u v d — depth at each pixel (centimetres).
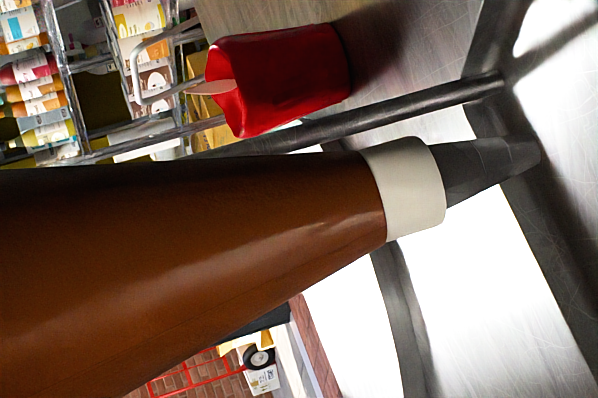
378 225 27.8
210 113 481.3
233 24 83.5
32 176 26.2
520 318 42.7
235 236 26.1
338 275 67.2
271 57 54.5
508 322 44.2
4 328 24.0
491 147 29.0
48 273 24.5
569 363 39.3
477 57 36.4
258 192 26.7
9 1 366.6
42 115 497.0
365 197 27.5
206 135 508.9
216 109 482.3
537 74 34.0
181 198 26.1
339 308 69.9
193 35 487.6
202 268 25.8
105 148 460.6
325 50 55.2
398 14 46.0
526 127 35.9
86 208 25.4
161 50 420.0
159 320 25.6
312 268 27.3
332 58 55.2
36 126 494.4
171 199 26.1
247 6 76.3
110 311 24.9
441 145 28.9
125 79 432.5
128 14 398.7
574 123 32.6
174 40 485.9
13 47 418.5
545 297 39.6
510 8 34.2
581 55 31.0
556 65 32.6
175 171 26.8
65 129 449.7
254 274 26.4
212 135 489.0
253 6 74.3
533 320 41.4
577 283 35.0
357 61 54.0
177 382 972.4
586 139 32.2
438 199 28.1
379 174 27.8
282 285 27.0
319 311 77.0
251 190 26.7
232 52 54.4
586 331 34.4
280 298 27.4
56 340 24.5
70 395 25.2
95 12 816.1
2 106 556.1
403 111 35.8
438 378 56.9
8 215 24.9
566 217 35.0
